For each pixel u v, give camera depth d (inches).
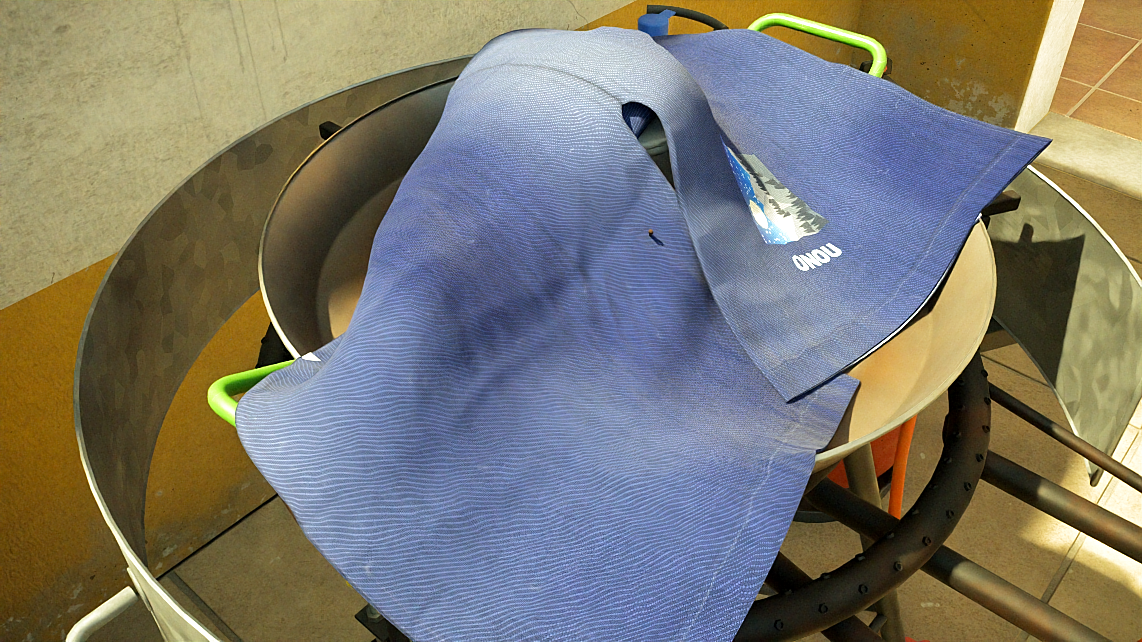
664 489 15.03
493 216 17.24
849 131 24.01
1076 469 57.26
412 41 49.31
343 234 23.03
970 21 81.38
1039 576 51.63
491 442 15.04
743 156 23.39
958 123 22.75
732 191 20.96
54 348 41.38
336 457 14.08
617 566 14.45
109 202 40.47
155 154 41.15
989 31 80.72
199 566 52.28
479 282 16.23
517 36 22.50
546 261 17.41
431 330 15.11
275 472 14.14
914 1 83.77
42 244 39.00
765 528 14.54
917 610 50.11
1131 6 108.90
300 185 22.14
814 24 25.96
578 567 14.45
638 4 62.24
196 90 41.33
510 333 16.22
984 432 20.58
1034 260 25.52
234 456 52.26
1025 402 61.50
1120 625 49.29
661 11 55.90
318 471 14.04
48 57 36.04
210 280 26.47
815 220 22.84
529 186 17.91
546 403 15.89
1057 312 24.90
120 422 21.79
